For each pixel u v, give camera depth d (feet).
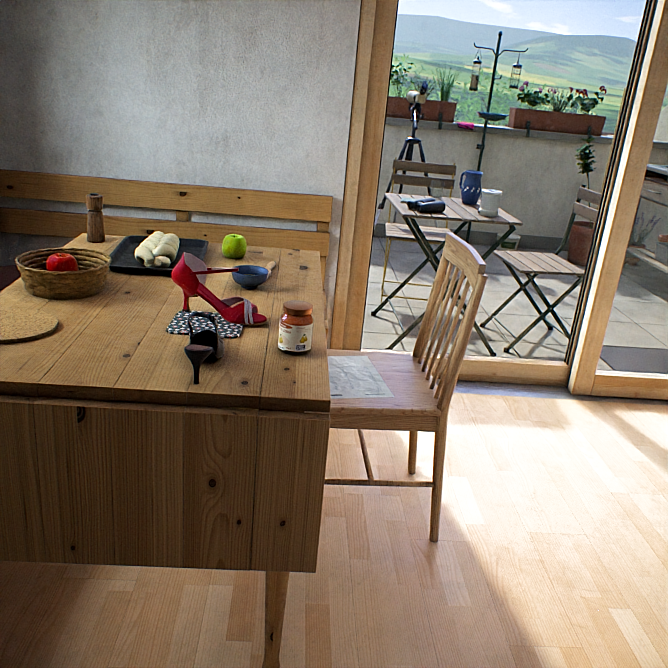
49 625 5.274
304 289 5.959
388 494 7.362
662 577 6.465
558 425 9.278
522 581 6.236
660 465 8.489
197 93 8.342
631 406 10.076
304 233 8.924
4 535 4.092
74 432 3.859
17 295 5.163
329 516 6.900
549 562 6.525
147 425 3.863
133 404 3.875
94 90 8.276
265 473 4.016
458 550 6.573
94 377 3.967
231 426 3.891
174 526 4.124
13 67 8.140
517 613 5.845
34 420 3.820
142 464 3.955
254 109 8.441
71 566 5.901
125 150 8.550
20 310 4.794
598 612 5.944
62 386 3.851
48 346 4.324
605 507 7.498
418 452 8.261
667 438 9.201
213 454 3.953
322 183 8.813
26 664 4.921
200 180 8.728
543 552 6.660
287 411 4.140
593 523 7.193
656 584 6.362
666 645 5.650
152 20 8.023
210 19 8.047
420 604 5.843
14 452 3.888
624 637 5.693
